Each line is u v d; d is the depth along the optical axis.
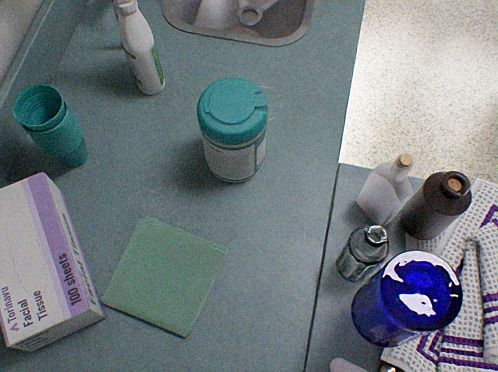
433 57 1.991
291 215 0.813
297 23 1.156
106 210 0.822
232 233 0.802
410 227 0.776
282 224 0.807
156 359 0.726
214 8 1.179
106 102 0.907
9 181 0.846
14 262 0.700
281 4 1.180
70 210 0.823
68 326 0.699
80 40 0.966
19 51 0.832
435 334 0.731
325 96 0.906
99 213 0.820
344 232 0.800
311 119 0.887
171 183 0.840
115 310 0.755
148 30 0.797
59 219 0.726
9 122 0.820
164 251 0.783
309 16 0.977
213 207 0.821
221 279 0.772
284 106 0.898
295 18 1.163
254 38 0.957
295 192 0.830
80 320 0.699
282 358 0.724
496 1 2.104
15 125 0.839
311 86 0.915
